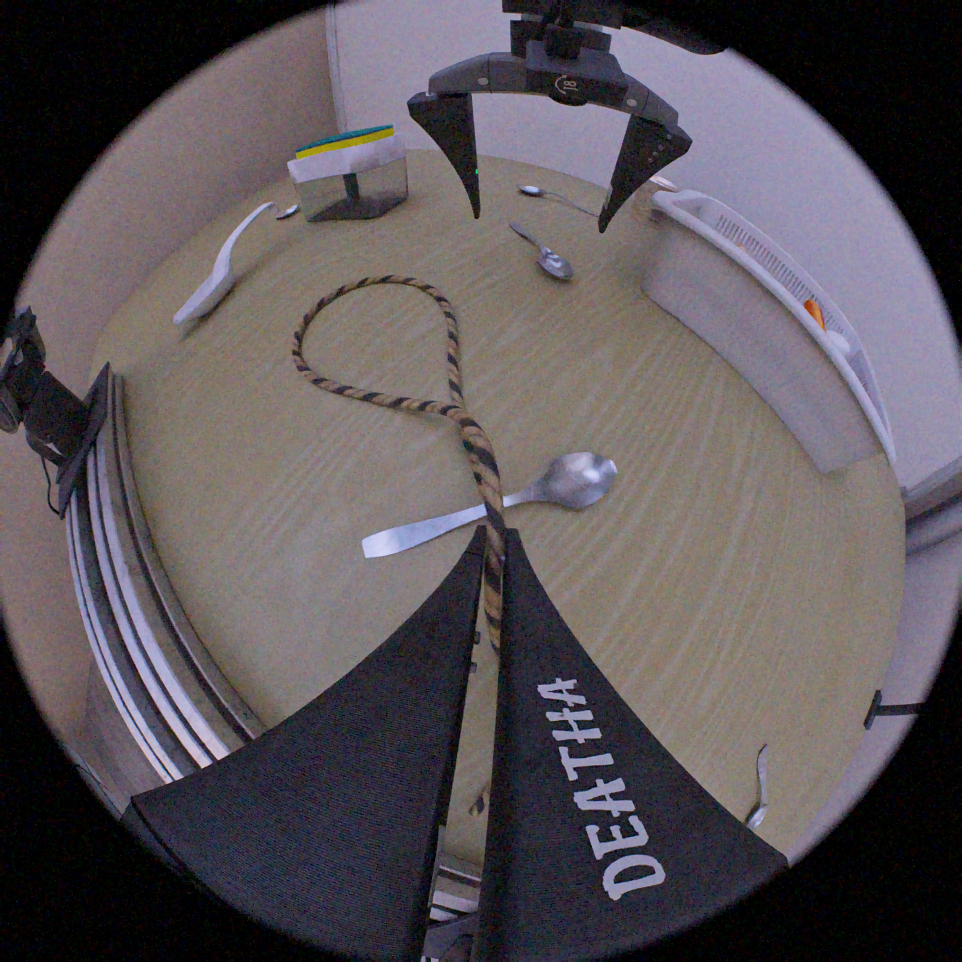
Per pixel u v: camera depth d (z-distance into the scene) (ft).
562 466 0.511
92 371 0.683
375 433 0.540
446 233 0.797
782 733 0.303
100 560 0.284
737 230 0.660
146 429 0.539
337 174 0.643
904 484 0.537
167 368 0.617
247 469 0.509
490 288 0.687
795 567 0.463
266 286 0.720
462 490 0.509
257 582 0.439
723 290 0.499
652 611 0.446
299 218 0.930
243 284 0.740
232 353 0.618
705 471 0.537
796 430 0.569
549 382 0.588
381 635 0.427
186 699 0.237
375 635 0.426
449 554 0.474
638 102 0.172
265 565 0.451
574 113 0.756
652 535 0.491
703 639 0.423
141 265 1.082
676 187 0.765
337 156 0.565
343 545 0.472
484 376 0.588
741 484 0.531
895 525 0.495
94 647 0.202
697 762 0.323
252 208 1.145
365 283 0.680
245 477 0.504
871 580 0.419
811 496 0.528
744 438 0.572
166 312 0.746
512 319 0.647
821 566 0.459
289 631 0.416
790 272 0.590
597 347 0.630
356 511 0.492
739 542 0.486
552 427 0.554
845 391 0.339
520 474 0.522
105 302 0.905
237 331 0.648
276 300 0.687
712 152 0.527
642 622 0.440
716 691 0.382
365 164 0.611
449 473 0.519
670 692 0.392
